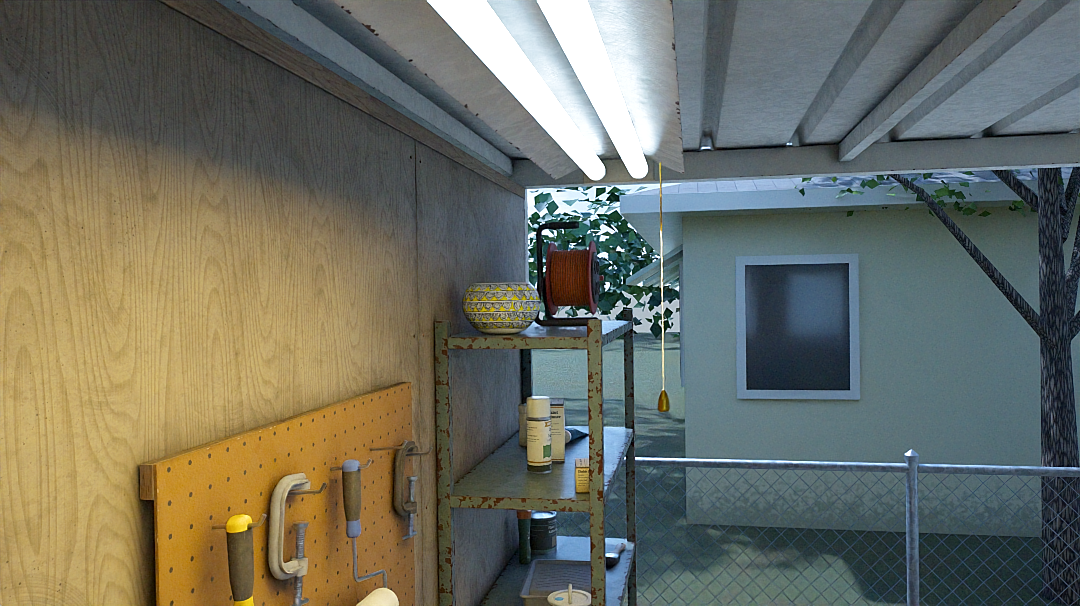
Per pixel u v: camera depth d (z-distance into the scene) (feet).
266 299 3.757
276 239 3.854
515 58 2.177
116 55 2.795
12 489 2.345
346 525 4.152
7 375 2.334
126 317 2.827
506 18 2.130
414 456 5.710
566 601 6.327
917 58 5.780
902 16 4.914
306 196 4.161
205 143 3.301
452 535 6.190
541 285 8.220
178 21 3.137
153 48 2.989
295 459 3.839
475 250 7.391
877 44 5.450
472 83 2.544
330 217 4.434
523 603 7.027
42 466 2.454
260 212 3.715
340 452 4.327
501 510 8.246
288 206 3.973
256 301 3.670
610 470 6.941
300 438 3.890
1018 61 5.887
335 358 4.472
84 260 2.635
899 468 9.365
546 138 3.579
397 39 2.028
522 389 9.334
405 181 5.605
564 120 2.999
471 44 1.968
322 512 4.109
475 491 6.279
